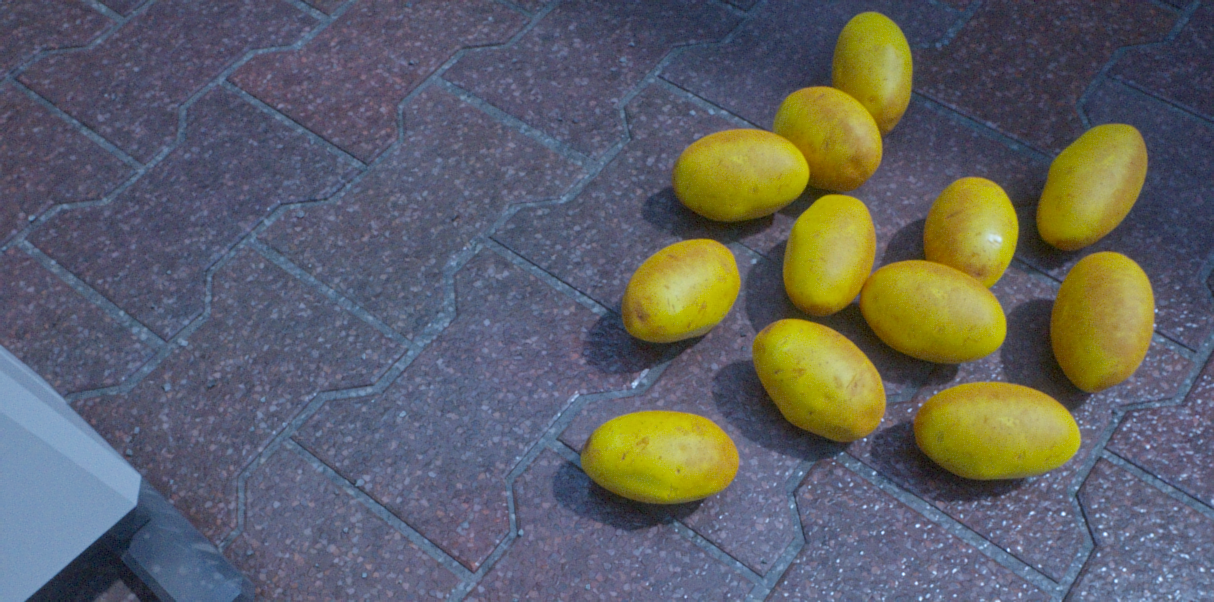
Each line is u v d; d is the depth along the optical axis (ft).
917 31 1.999
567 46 2.019
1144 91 1.914
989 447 1.433
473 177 1.875
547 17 2.059
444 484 1.593
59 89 2.016
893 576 1.499
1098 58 1.951
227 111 1.972
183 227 1.846
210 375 1.702
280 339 1.728
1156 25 1.984
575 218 1.820
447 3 2.083
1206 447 1.574
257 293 1.774
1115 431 1.596
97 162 1.925
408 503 1.580
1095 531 1.519
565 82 1.976
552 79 1.981
